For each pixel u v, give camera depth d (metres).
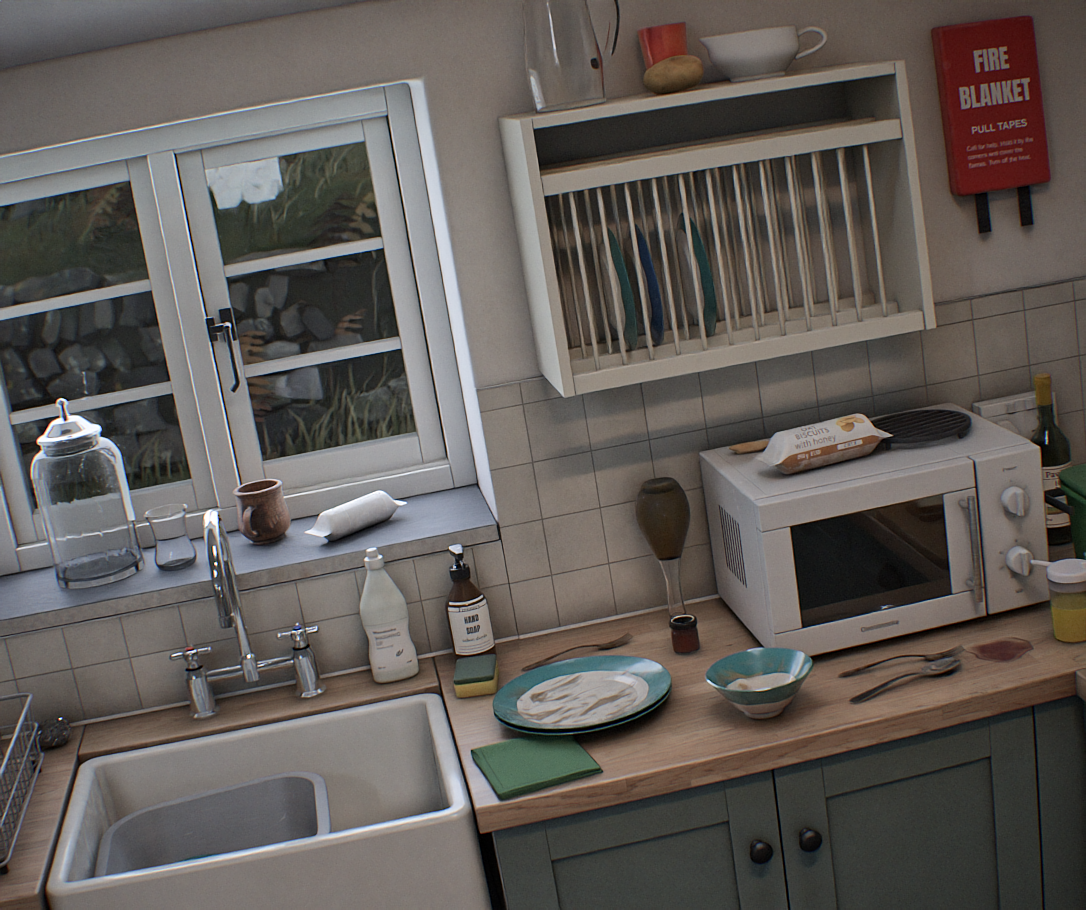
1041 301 2.776
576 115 2.336
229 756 2.547
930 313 2.489
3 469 2.844
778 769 2.231
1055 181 2.741
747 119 2.632
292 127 2.783
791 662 2.327
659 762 2.197
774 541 2.383
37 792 2.408
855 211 2.695
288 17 2.481
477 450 2.838
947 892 2.333
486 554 2.714
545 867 2.207
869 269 2.702
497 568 2.722
